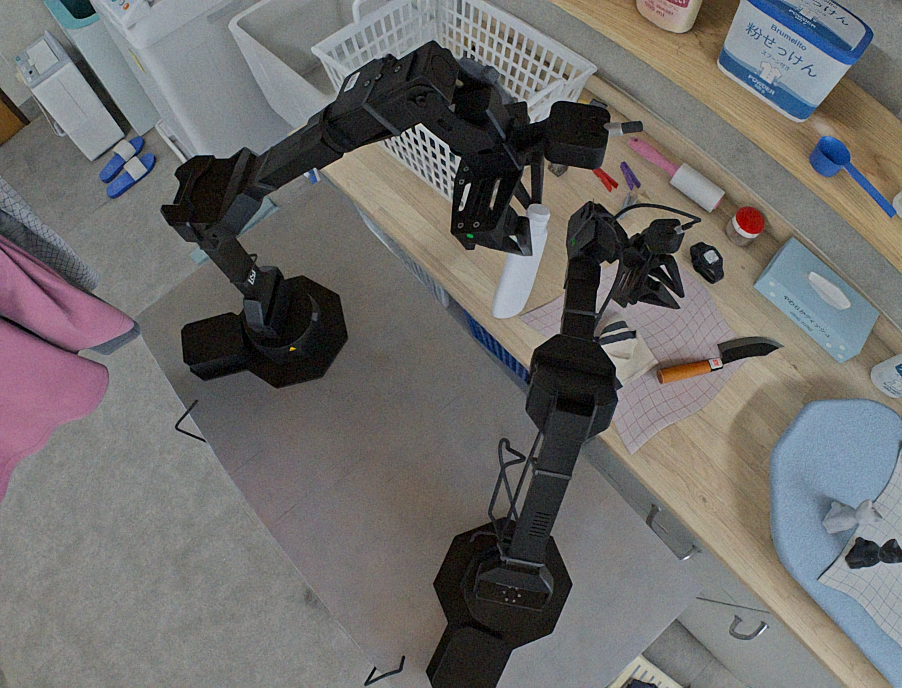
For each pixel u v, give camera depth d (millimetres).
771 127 628
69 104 1902
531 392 601
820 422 789
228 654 1494
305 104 1329
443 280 989
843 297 868
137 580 1574
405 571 836
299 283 1013
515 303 605
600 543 843
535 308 965
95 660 1472
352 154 1098
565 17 1061
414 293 1009
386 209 1046
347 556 846
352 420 928
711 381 907
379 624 806
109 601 1546
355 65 1681
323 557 846
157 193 2115
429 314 994
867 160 610
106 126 2113
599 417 596
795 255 928
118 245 2031
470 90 429
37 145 2268
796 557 716
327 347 966
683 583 812
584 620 799
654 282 820
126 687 1443
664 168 1040
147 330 997
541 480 616
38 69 1749
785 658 902
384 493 882
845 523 681
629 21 700
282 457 906
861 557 668
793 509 743
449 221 1033
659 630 787
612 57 1046
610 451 894
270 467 900
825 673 779
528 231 486
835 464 763
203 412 937
